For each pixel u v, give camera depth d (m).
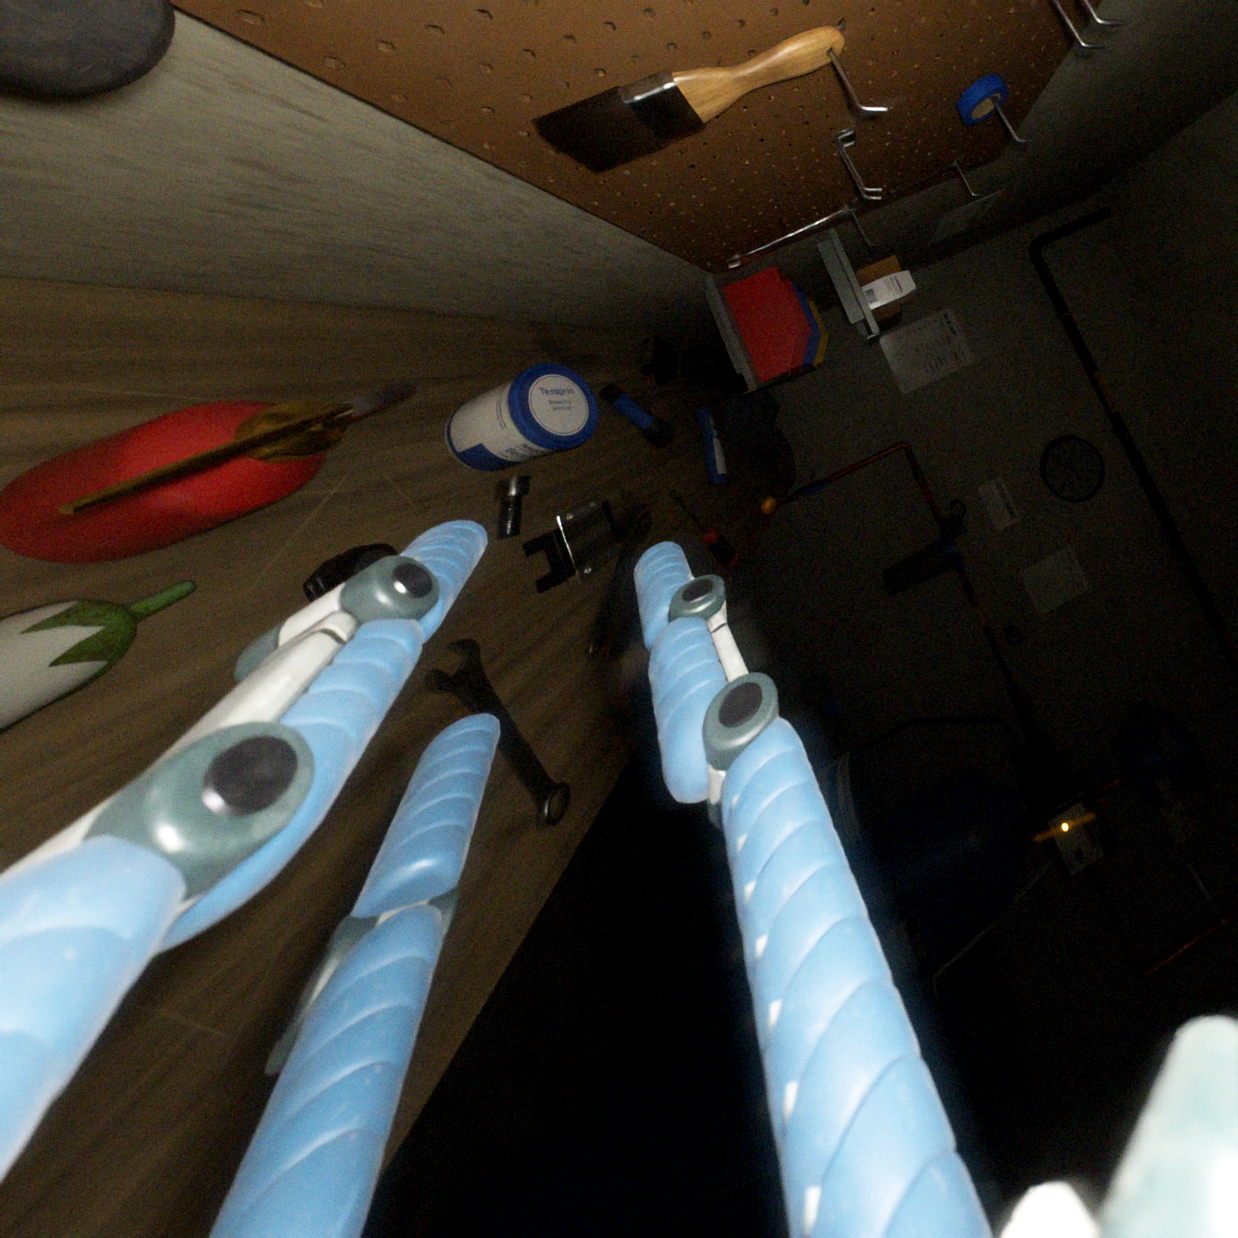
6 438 0.212
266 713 0.051
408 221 0.321
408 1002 0.064
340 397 0.348
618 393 0.664
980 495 1.704
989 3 0.336
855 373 1.739
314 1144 0.052
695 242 0.526
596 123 0.249
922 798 1.303
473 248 0.384
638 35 0.235
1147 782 1.392
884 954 1.077
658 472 0.719
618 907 1.037
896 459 1.703
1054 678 1.630
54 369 0.232
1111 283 1.860
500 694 0.367
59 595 0.208
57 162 0.195
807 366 0.985
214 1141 0.191
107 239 0.238
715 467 0.865
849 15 0.286
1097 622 1.667
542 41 0.216
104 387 0.245
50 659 0.179
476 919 0.297
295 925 0.231
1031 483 1.723
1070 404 1.777
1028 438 1.747
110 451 0.208
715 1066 0.651
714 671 0.087
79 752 0.198
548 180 0.313
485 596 0.388
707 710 0.076
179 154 0.213
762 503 1.056
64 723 0.197
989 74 0.425
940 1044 1.109
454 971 0.278
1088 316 1.833
